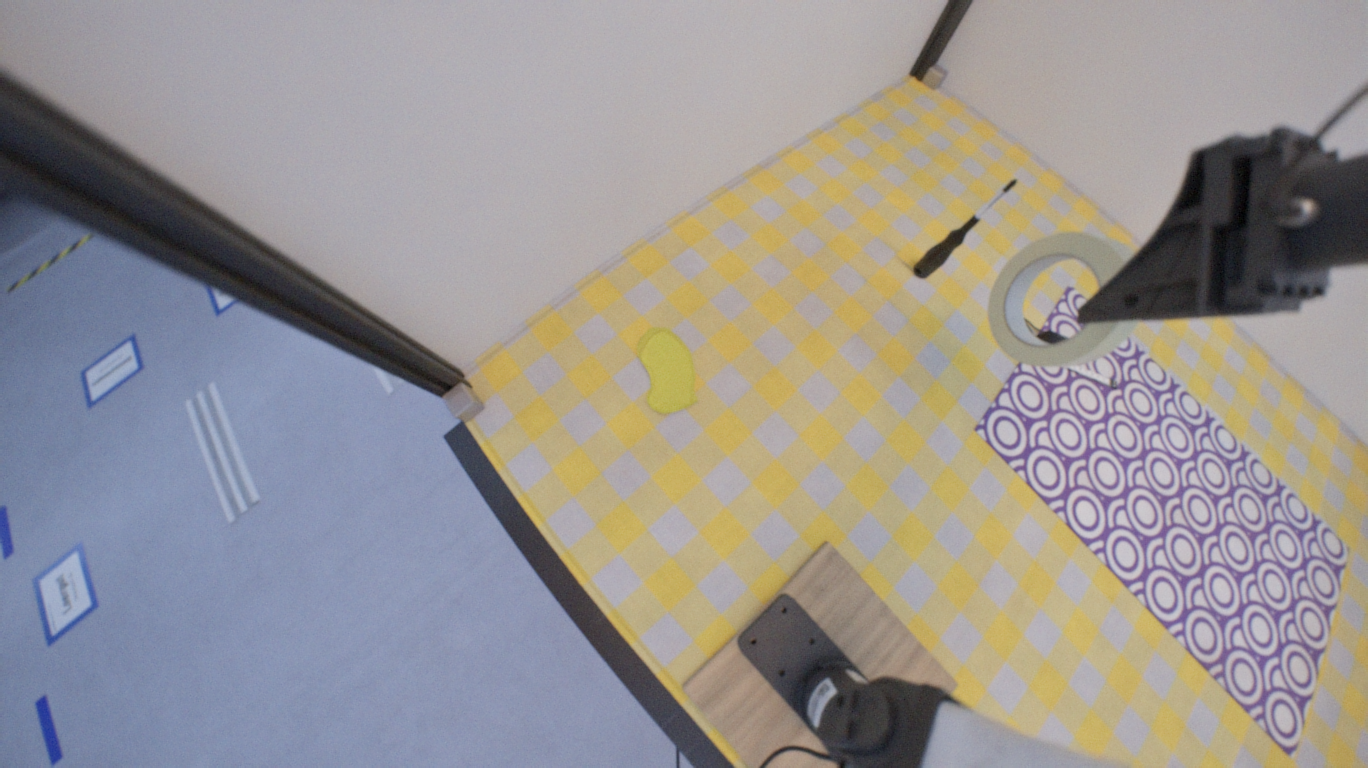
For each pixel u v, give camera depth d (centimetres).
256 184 15.6
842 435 38.0
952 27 48.8
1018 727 29.8
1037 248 27.2
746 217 46.0
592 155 29.6
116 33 9.7
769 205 46.8
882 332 41.8
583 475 36.1
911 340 41.6
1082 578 34.0
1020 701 30.5
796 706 28.8
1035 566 34.3
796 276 43.6
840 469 37.0
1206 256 16.0
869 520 35.5
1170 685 30.8
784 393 39.2
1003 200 49.6
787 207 46.8
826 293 43.0
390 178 20.0
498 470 35.9
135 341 129.6
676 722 30.0
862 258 44.8
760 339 40.9
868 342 41.3
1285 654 31.4
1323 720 29.6
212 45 11.5
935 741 16.3
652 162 35.3
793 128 47.7
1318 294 15.1
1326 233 12.7
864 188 48.6
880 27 41.7
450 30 16.6
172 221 12.5
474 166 23.3
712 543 34.6
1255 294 14.6
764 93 37.9
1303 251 13.5
